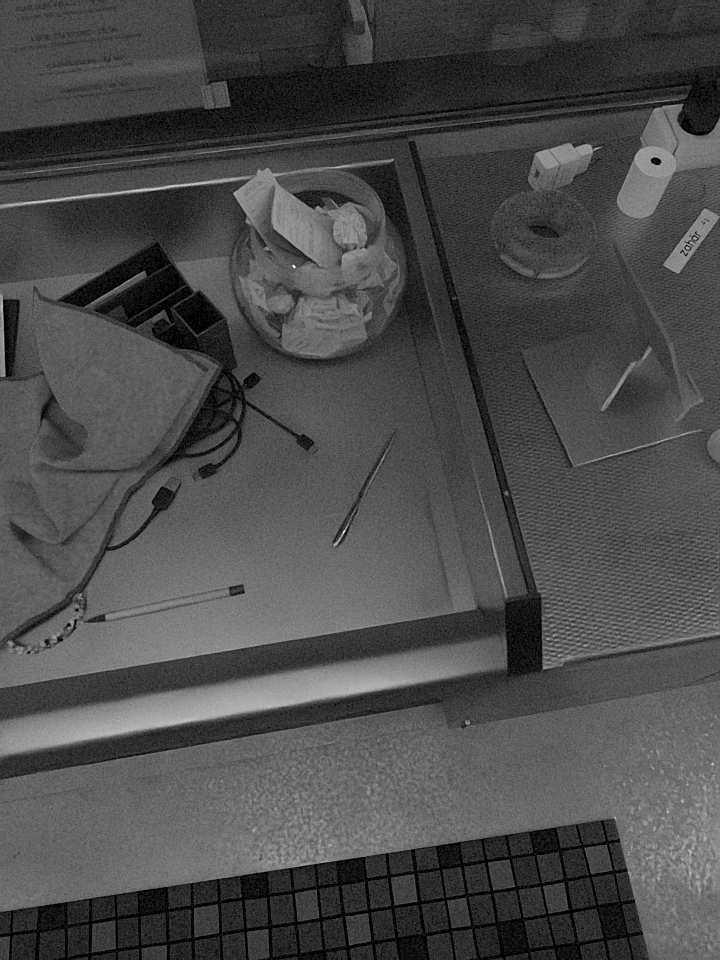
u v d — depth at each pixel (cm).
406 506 75.3
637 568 68.4
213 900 127.0
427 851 130.5
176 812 132.6
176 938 124.8
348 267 72.8
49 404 78.6
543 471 72.0
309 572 72.5
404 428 78.6
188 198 79.3
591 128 92.8
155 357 70.7
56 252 82.4
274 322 80.2
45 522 70.5
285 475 76.3
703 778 136.2
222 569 72.4
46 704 62.7
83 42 72.7
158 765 135.6
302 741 137.5
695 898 128.7
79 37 72.2
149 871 129.0
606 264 81.7
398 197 80.2
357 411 79.3
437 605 71.4
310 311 74.6
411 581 72.3
